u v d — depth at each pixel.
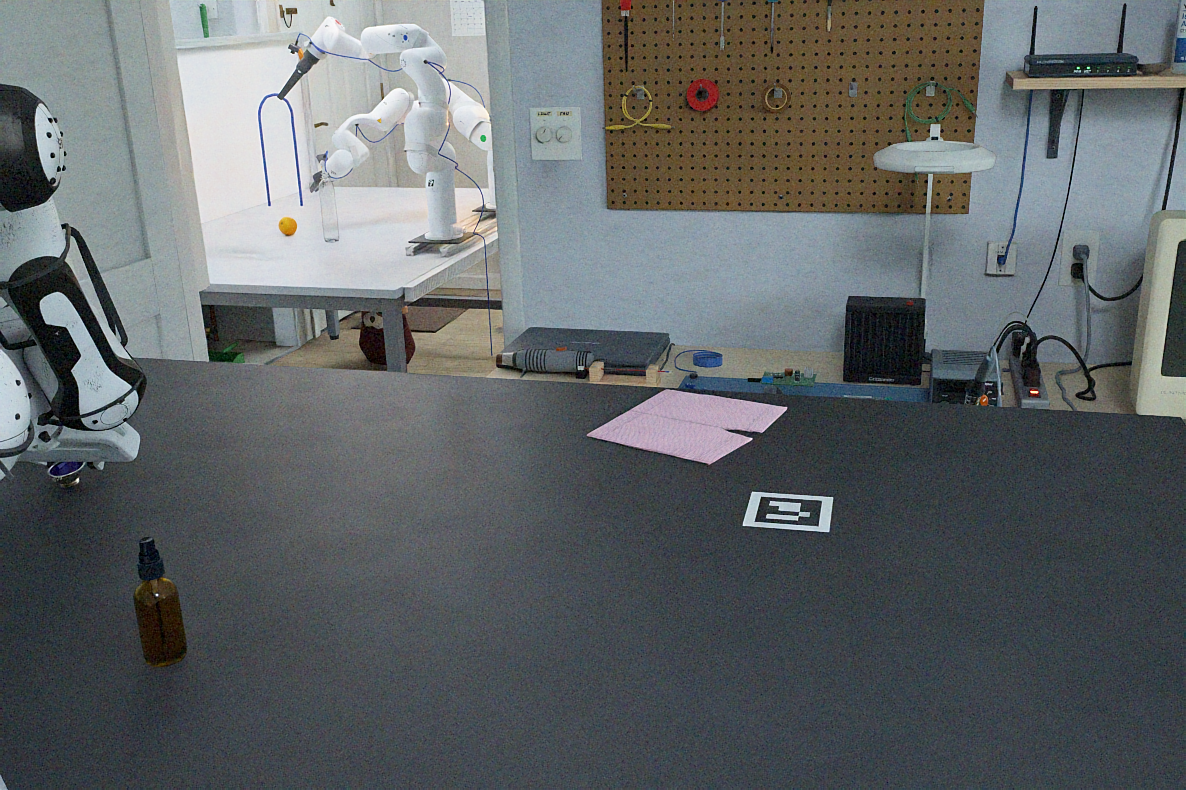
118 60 2.657
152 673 1.050
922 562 1.203
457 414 1.683
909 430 1.563
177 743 0.948
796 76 2.354
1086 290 2.243
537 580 1.194
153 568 1.035
